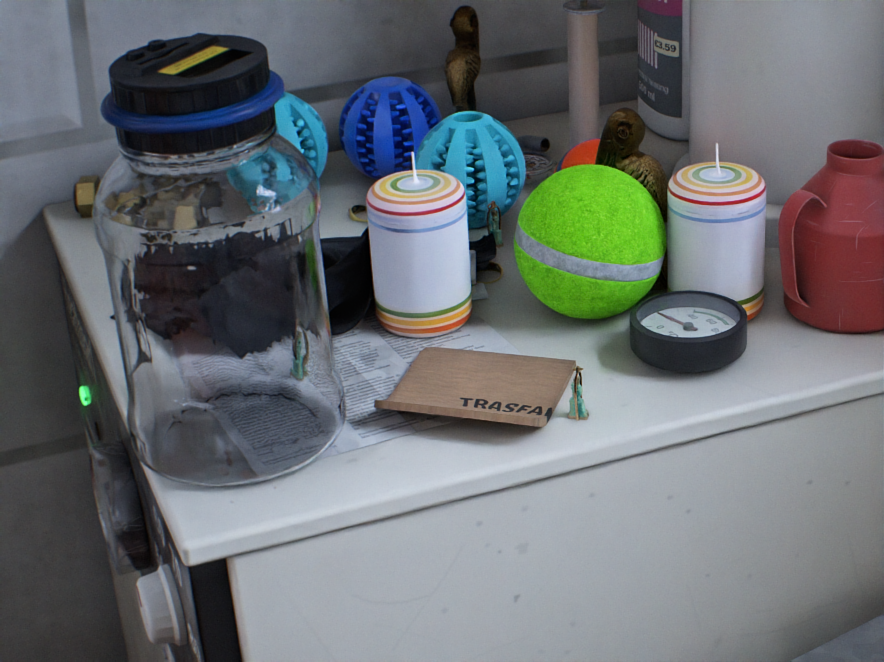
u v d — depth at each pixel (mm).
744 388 923
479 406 892
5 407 1196
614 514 900
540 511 877
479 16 1242
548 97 1296
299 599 832
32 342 1186
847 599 1005
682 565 936
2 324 1169
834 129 1061
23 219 1146
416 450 864
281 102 1109
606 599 921
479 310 1001
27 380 1195
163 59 770
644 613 938
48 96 1119
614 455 880
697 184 955
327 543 826
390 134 1133
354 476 841
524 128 1264
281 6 1170
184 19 1141
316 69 1202
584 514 891
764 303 1013
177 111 753
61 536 1258
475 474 847
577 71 1094
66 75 1119
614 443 877
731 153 1075
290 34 1182
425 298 955
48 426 1218
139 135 761
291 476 840
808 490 955
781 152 1063
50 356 1196
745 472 928
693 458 908
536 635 910
